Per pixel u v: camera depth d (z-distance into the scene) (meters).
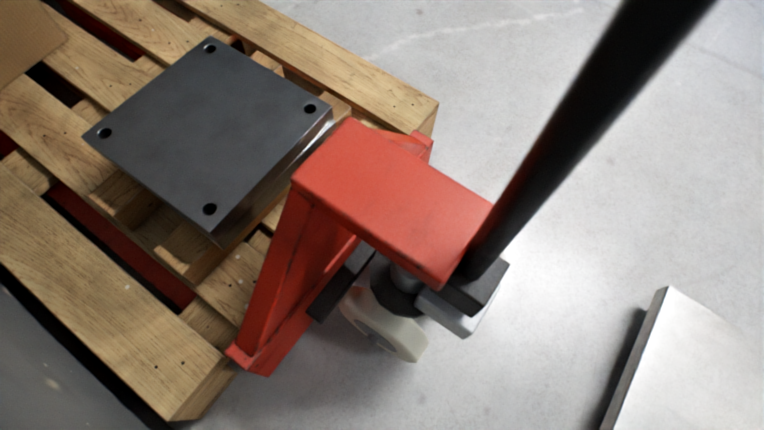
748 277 0.932
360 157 0.493
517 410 0.783
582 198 0.999
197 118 0.680
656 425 0.695
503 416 0.777
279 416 0.755
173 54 0.940
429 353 0.820
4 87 0.874
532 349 0.835
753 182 1.052
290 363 0.797
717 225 0.988
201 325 0.702
